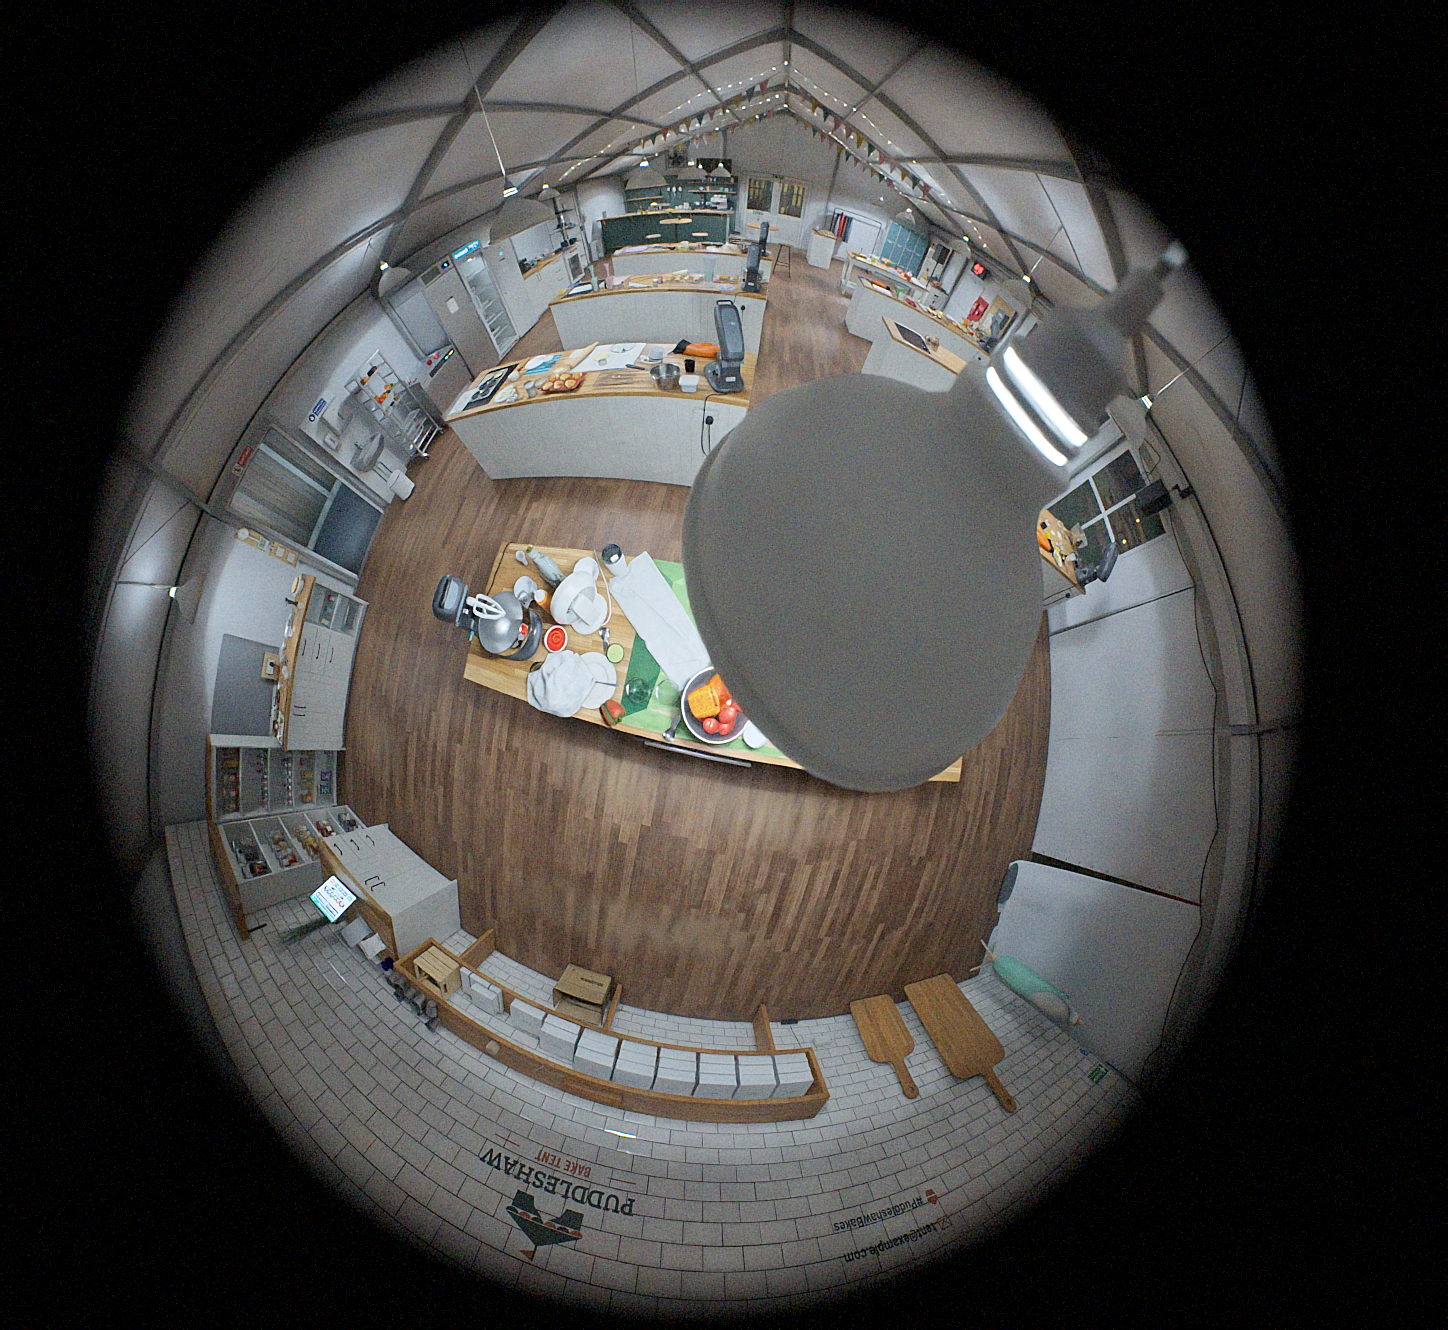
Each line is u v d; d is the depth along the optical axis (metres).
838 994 1.615
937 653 0.135
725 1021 1.604
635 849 1.951
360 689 2.167
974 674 0.132
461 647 2.217
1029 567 0.111
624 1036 1.137
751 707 0.232
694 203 3.340
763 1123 0.598
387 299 1.066
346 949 0.700
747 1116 0.628
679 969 1.748
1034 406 0.054
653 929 1.827
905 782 0.217
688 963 1.760
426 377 1.936
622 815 1.996
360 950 0.786
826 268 3.820
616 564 1.180
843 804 1.973
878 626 0.147
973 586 0.119
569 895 1.875
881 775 0.212
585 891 1.885
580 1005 1.470
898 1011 1.393
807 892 1.858
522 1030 1.026
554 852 1.940
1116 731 0.998
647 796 2.018
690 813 1.995
